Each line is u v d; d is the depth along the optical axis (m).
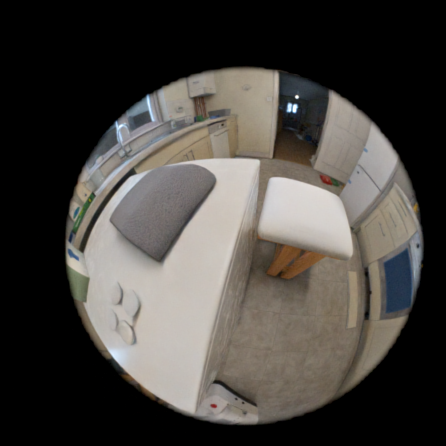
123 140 0.385
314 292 0.861
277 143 2.541
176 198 0.130
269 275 0.953
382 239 0.615
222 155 1.367
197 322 0.101
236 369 0.599
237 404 0.295
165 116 0.621
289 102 2.963
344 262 0.957
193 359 0.081
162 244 0.119
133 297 0.097
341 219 0.399
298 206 0.423
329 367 0.494
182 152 0.681
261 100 0.878
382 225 0.611
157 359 0.074
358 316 0.683
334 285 0.867
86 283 0.095
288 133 3.602
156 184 0.127
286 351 0.656
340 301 0.792
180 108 0.661
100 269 0.124
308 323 0.747
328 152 1.324
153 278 0.122
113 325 0.073
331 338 0.647
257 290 0.903
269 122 1.255
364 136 0.583
